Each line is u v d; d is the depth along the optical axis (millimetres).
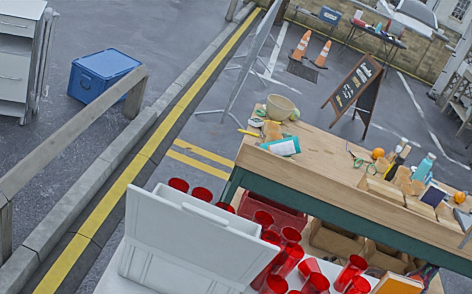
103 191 2698
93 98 3480
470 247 2042
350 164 2447
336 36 9272
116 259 1420
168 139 3491
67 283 2029
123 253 1315
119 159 2997
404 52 9138
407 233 2068
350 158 2514
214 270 1227
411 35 8926
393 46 8245
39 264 2066
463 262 2137
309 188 2044
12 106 2931
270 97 2586
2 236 1866
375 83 4775
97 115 2626
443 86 8163
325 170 2277
